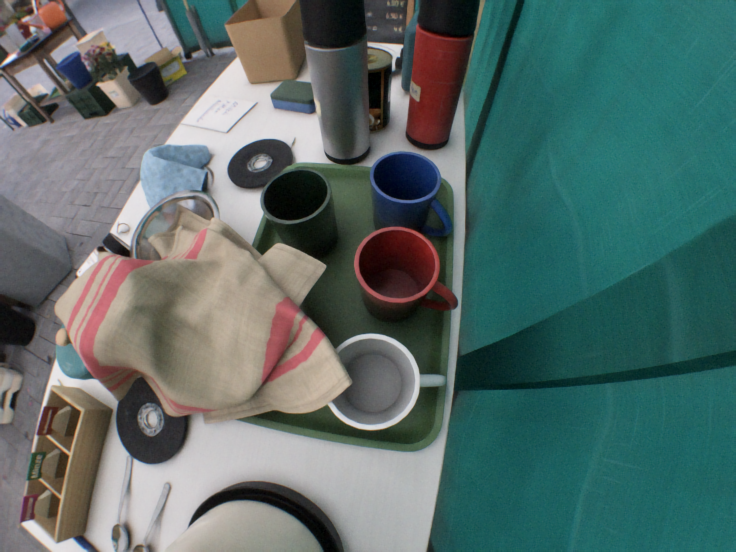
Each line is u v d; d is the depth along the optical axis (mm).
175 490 259
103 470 260
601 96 275
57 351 238
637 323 149
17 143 1920
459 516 548
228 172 434
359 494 265
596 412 285
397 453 283
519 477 366
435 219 396
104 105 1789
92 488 246
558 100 464
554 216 421
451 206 382
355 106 345
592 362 186
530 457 365
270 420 279
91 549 207
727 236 89
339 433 276
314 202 367
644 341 140
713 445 127
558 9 406
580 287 342
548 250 448
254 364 224
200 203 355
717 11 102
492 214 757
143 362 196
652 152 221
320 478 272
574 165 352
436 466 276
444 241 367
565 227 396
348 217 400
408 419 295
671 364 119
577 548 197
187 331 237
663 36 161
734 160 129
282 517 219
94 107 1761
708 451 129
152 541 229
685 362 111
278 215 345
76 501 218
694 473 130
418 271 325
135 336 193
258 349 221
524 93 616
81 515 221
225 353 234
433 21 265
